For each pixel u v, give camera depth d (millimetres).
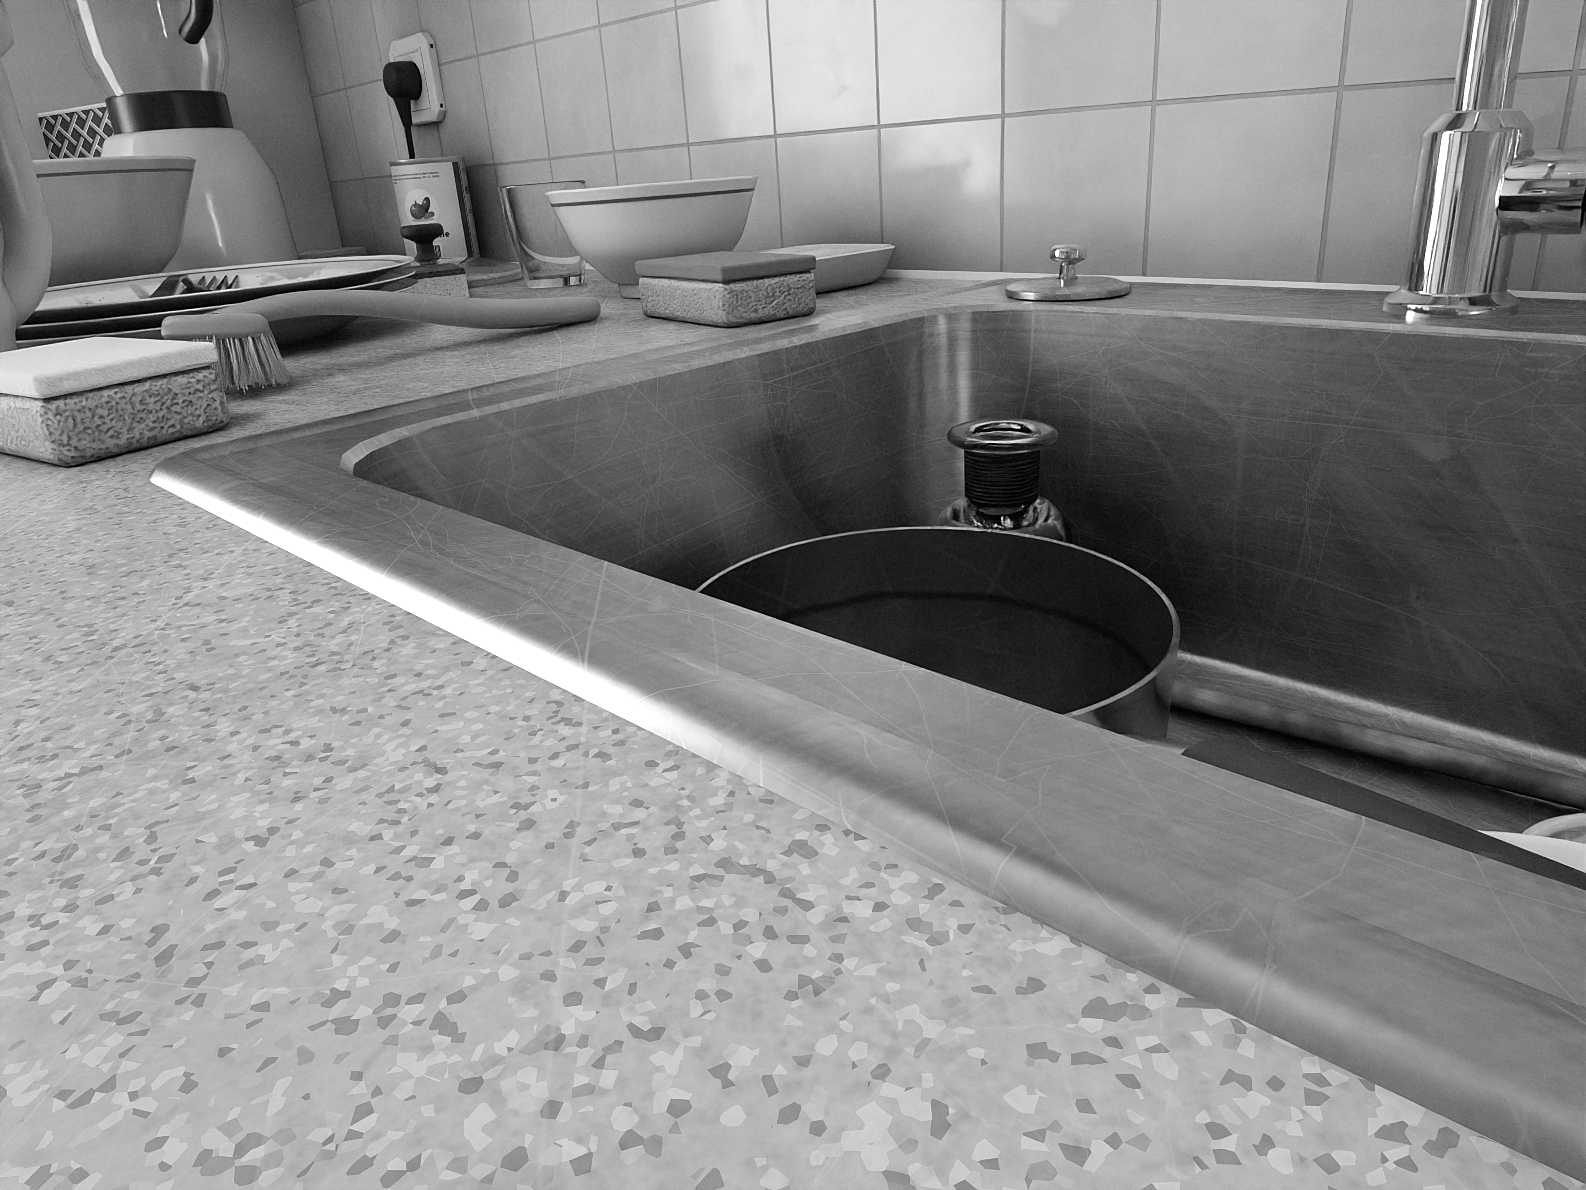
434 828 132
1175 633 339
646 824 130
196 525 264
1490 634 428
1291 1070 89
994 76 628
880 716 147
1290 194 535
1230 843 115
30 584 230
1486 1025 87
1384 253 514
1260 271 558
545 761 145
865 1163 84
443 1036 99
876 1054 94
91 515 280
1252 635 501
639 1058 95
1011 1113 87
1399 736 423
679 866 122
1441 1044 86
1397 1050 87
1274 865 111
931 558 456
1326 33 499
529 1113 90
